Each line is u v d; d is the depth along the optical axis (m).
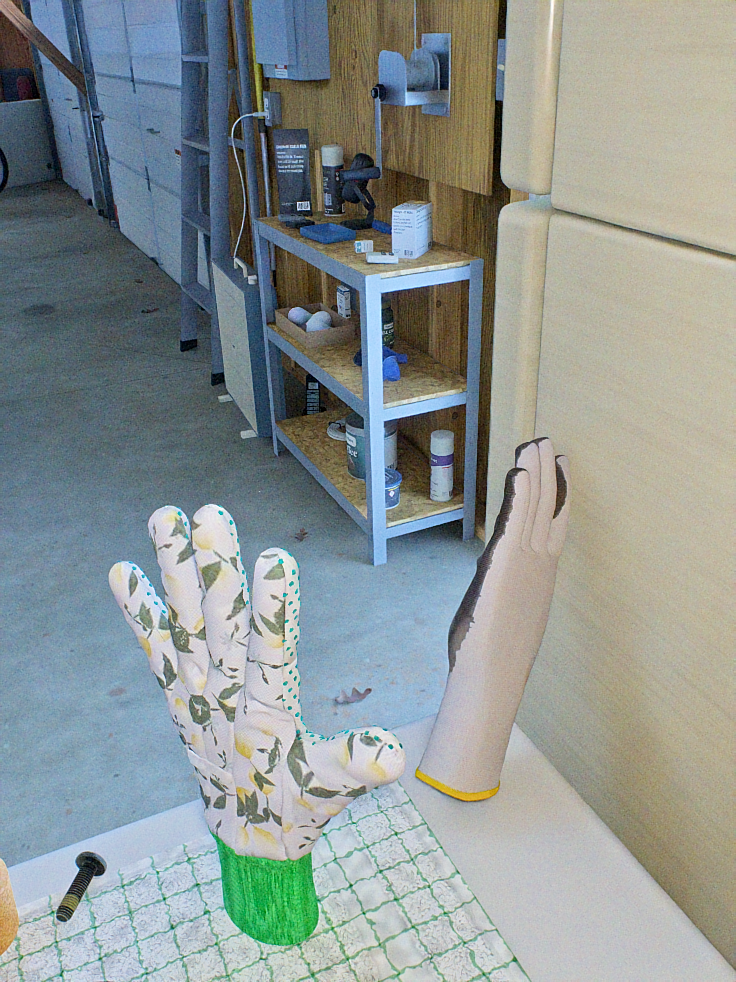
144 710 1.897
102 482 2.872
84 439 3.182
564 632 0.657
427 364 2.422
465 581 2.301
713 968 0.471
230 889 0.486
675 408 0.494
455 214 2.326
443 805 0.575
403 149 2.352
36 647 2.104
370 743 0.373
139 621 0.450
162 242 5.212
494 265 2.259
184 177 3.667
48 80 8.203
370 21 2.358
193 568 0.411
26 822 1.635
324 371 2.400
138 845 0.553
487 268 2.292
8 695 1.953
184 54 3.445
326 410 3.253
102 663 2.043
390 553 2.434
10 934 0.489
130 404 3.471
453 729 0.548
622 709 0.610
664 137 0.456
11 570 2.412
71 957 0.483
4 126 8.431
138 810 1.653
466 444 2.337
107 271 5.441
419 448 2.928
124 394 3.570
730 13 0.402
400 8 2.200
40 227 6.767
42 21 7.700
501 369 0.654
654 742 0.584
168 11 3.950
